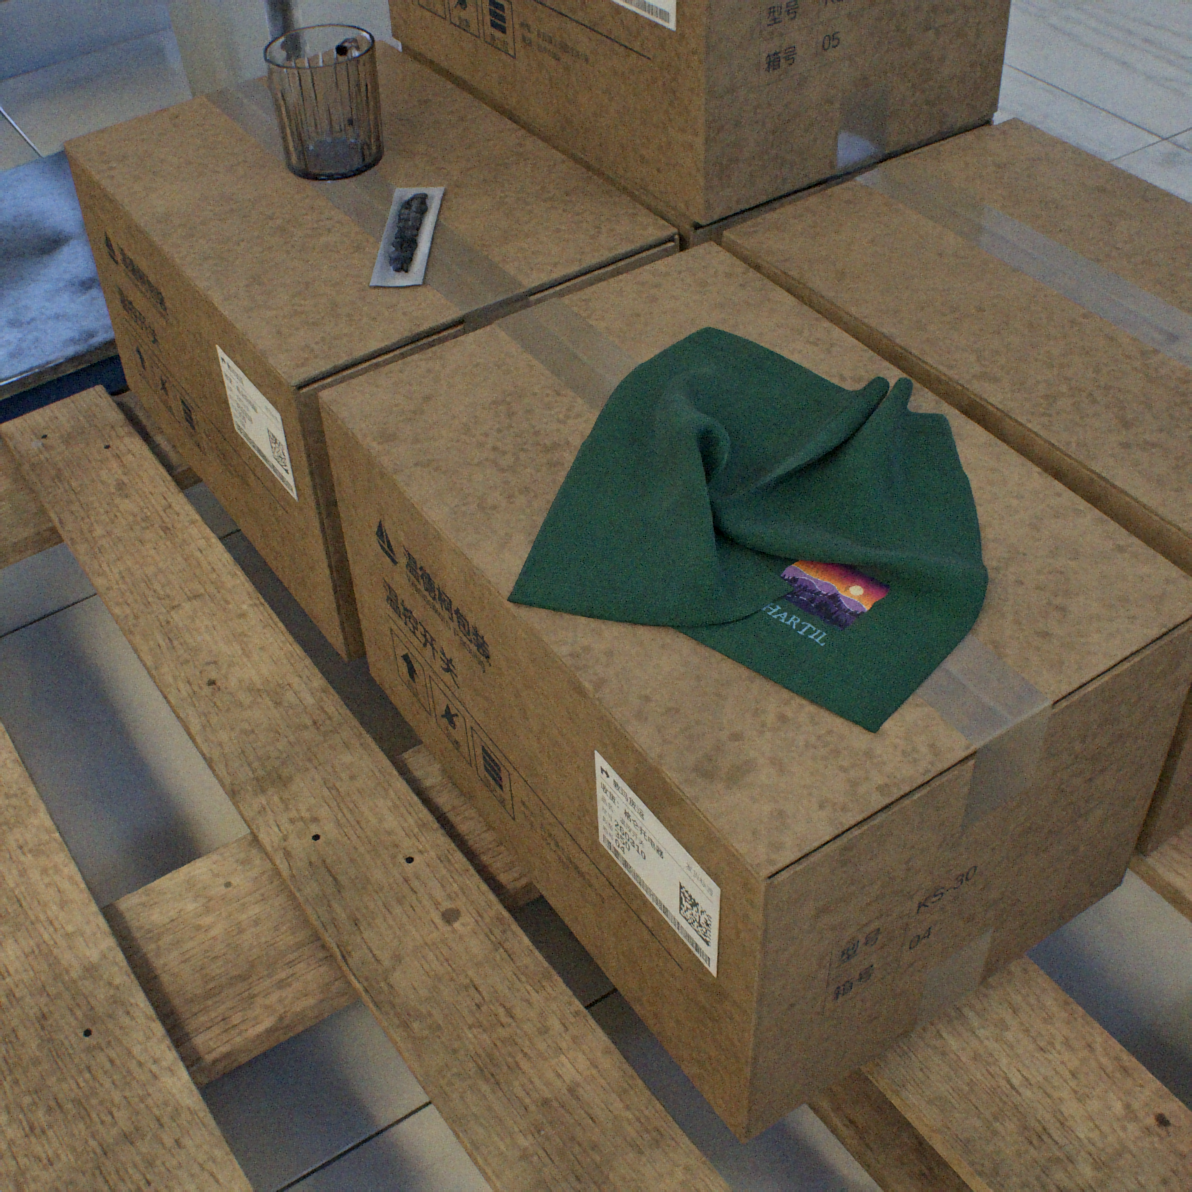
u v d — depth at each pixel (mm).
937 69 1059
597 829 777
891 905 715
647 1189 773
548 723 775
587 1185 776
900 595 739
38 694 1248
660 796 686
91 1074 831
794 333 914
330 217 1043
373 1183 926
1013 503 791
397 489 832
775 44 956
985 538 772
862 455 794
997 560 760
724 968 705
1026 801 737
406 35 1245
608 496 804
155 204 1071
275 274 990
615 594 747
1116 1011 991
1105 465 812
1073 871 833
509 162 1091
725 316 930
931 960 786
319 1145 946
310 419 921
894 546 766
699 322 926
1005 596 740
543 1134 798
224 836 1132
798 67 979
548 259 988
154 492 1212
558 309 943
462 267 985
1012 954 854
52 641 1294
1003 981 854
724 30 925
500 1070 827
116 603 1117
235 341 963
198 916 931
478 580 778
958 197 1031
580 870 829
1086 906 881
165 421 1246
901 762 666
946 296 939
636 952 805
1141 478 803
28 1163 791
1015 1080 808
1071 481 830
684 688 704
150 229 1044
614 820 746
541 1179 779
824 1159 926
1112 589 741
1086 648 712
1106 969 1016
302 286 977
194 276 994
